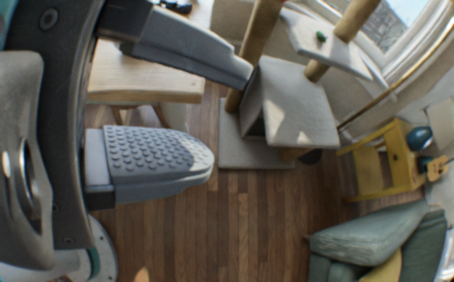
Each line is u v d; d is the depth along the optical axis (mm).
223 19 937
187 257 691
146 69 202
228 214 820
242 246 758
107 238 615
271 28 477
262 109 655
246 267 710
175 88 196
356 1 313
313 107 641
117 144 57
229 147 929
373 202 980
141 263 626
